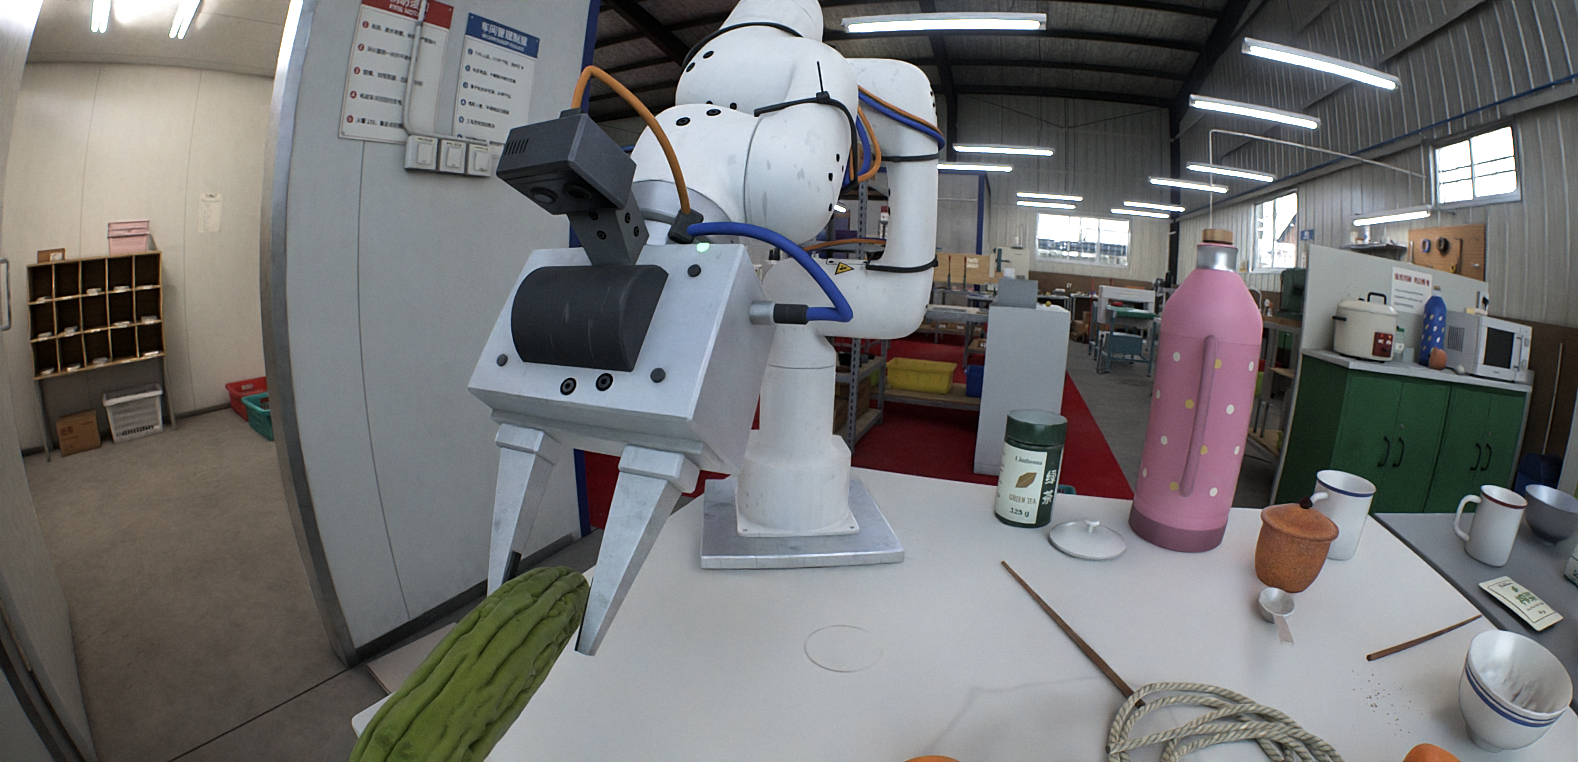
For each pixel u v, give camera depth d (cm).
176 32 146.3
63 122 103.0
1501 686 13.8
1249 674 31.4
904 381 394.7
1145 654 37.0
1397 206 302.5
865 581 51.5
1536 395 128.9
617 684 34.6
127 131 160.7
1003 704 33.6
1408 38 229.2
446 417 138.7
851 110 33.4
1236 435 50.4
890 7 901.9
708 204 27.5
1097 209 1132.2
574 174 19.3
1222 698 29.7
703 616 44.4
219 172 247.9
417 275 125.7
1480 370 117.4
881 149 49.9
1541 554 26.3
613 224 23.3
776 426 58.2
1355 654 28.8
